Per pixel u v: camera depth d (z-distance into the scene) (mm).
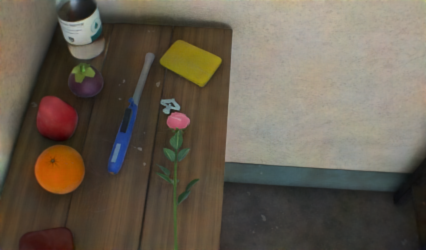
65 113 744
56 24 925
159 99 818
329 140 1299
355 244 1453
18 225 686
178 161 753
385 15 882
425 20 882
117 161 723
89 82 781
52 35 908
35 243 654
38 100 812
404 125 1207
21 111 788
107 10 927
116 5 914
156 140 774
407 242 1456
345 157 1376
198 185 731
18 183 724
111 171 720
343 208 1520
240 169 1482
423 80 1041
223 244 1449
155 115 800
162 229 691
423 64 994
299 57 1010
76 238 679
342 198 1540
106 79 840
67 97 817
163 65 846
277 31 946
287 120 1226
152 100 817
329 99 1133
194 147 768
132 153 759
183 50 861
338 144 1314
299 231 1476
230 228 1478
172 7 910
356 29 922
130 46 883
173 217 702
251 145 1352
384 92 1092
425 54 966
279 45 982
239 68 1057
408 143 1284
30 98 823
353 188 1551
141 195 720
